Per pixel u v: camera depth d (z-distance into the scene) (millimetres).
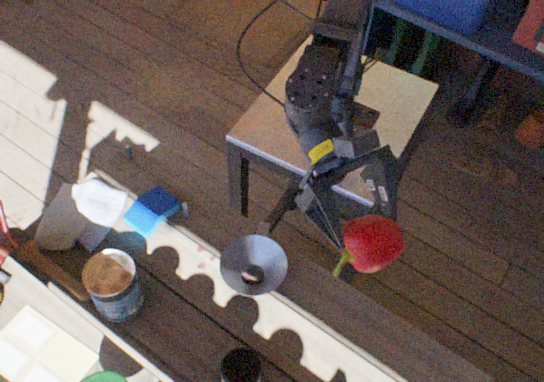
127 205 1128
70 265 1040
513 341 1784
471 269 1937
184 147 2199
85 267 919
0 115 2247
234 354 875
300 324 995
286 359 955
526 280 1922
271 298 1022
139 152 1214
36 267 1034
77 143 2181
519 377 1714
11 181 2054
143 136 2222
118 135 2218
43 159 2124
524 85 2430
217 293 1022
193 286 1028
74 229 1070
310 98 666
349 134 665
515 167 2231
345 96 1212
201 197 1150
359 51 1062
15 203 1996
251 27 2667
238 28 2658
